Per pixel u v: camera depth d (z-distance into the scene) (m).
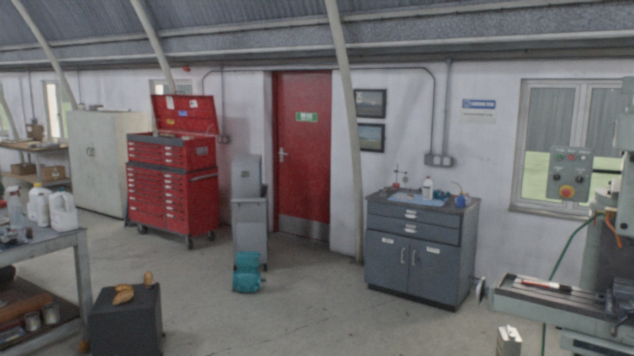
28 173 8.071
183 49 5.183
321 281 4.292
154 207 5.267
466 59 3.909
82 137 6.372
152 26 5.247
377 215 3.908
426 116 4.225
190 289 4.105
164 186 5.102
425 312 3.715
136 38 5.419
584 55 3.456
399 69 4.300
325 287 4.165
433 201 3.770
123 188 6.098
